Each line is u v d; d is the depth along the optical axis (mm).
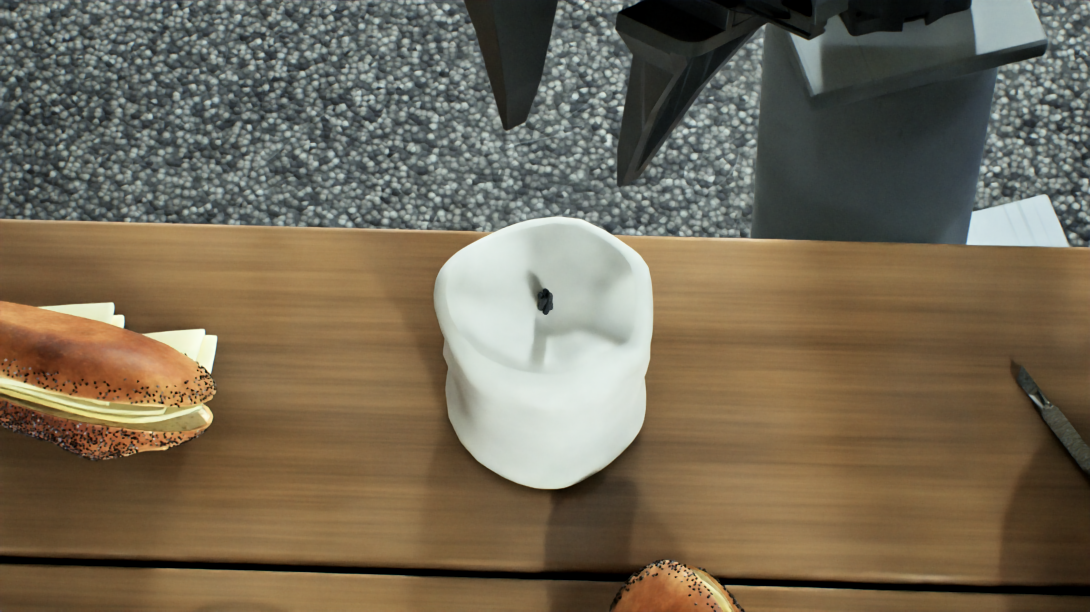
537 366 1077
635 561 1118
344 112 2108
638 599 1069
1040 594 1110
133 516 1131
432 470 1138
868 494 1129
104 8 2154
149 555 1125
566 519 1127
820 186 1439
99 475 1140
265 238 1188
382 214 2067
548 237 1104
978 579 1113
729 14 991
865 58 1353
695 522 1125
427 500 1132
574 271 1099
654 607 1061
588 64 2123
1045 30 2128
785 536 1122
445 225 2062
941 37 1357
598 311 1092
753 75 2115
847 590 1112
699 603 1055
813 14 980
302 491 1135
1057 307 1166
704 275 1176
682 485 1133
